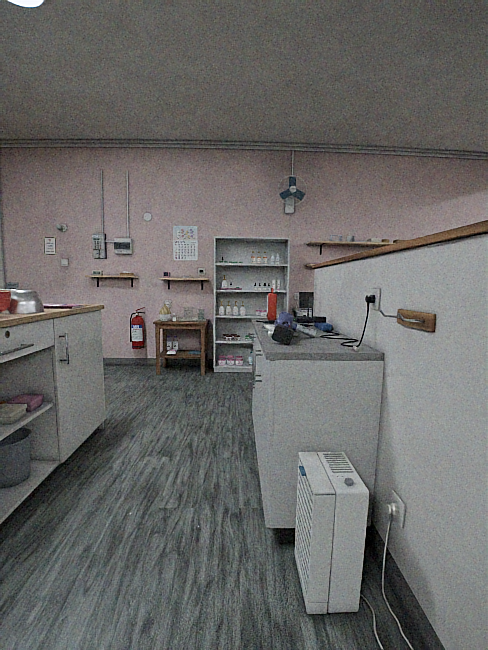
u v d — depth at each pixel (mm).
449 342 824
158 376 3610
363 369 1200
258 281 3975
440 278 865
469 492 736
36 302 1511
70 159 3757
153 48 2226
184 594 1050
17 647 859
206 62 2376
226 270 3949
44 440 1674
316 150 3798
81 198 3815
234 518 1417
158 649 876
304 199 3882
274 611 996
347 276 1610
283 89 2706
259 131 3484
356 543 955
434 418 882
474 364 733
